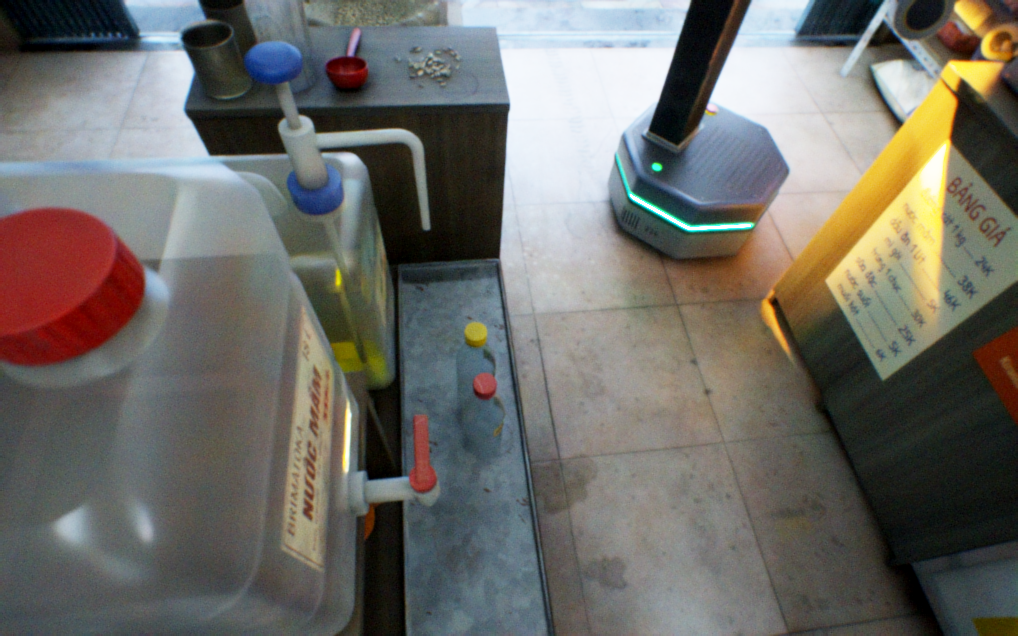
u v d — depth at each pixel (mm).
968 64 996
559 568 1208
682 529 1272
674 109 1506
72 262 199
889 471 1212
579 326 1551
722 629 1166
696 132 1640
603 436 1380
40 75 1956
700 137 1640
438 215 1075
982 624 1025
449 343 999
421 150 642
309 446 361
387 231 1095
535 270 1646
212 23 799
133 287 213
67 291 192
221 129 851
